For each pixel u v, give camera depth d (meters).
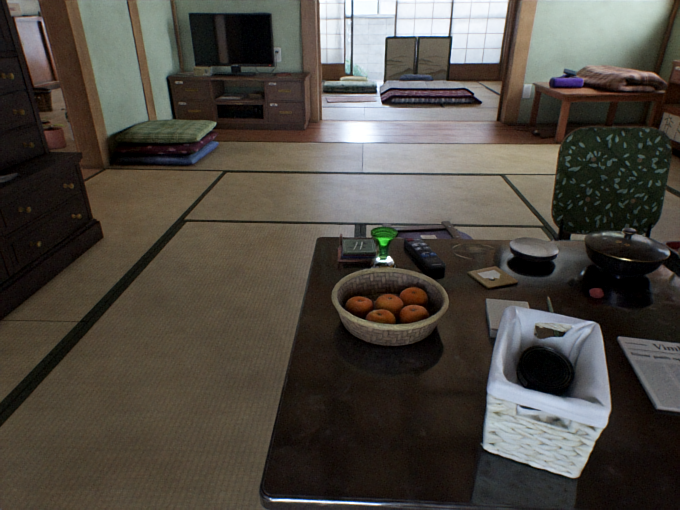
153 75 4.247
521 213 2.671
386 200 2.868
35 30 6.823
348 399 0.872
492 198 2.897
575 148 2.040
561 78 4.239
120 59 3.682
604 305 1.161
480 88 7.492
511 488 0.710
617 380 0.922
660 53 4.613
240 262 2.132
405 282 1.180
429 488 0.709
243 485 1.114
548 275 1.296
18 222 1.830
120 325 1.694
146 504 1.073
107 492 1.102
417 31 8.104
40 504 1.078
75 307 1.800
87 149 3.397
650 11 4.487
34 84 6.802
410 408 0.852
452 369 0.947
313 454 0.763
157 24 4.320
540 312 0.870
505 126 4.840
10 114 1.945
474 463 0.749
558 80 4.233
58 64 3.161
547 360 0.826
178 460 1.177
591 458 0.760
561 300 1.181
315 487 0.710
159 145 3.508
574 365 0.840
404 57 8.067
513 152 3.896
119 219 2.590
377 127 4.821
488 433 0.750
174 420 1.293
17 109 1.982
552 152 3.889
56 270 2.015
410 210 2.716
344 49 8.258
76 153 2.171
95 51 3.347
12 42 1.961
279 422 0.823
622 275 1.291
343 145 4.130
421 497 0.696
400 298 1.110
